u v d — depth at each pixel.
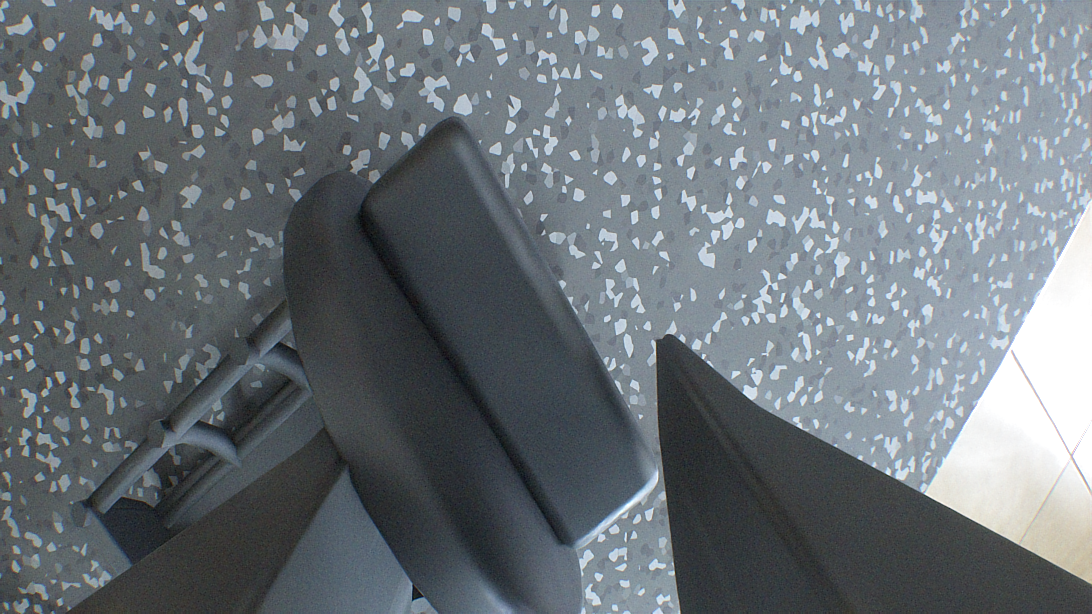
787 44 0.141
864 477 0.060
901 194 0.152
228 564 0.058
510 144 0.136
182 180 0.128
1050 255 0.162
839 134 0.147
